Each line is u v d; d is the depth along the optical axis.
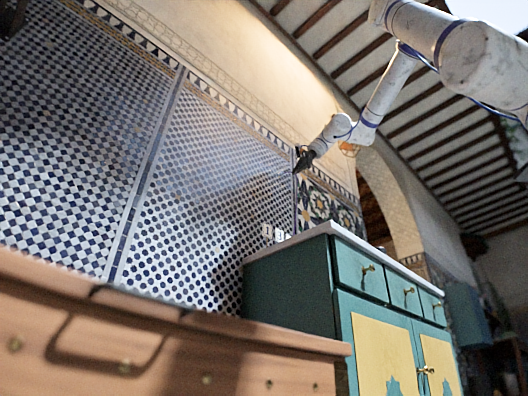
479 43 0.536
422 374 0.972
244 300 1.067
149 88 1.193
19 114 0.771
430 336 1.159
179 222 1.030
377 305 0.937
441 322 1.327
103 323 0.329
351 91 3.383
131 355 0.335
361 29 2.845
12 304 0.270
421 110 3.619
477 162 4.344
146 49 1.276
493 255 5.688
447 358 1.200
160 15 1.462
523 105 0.590
